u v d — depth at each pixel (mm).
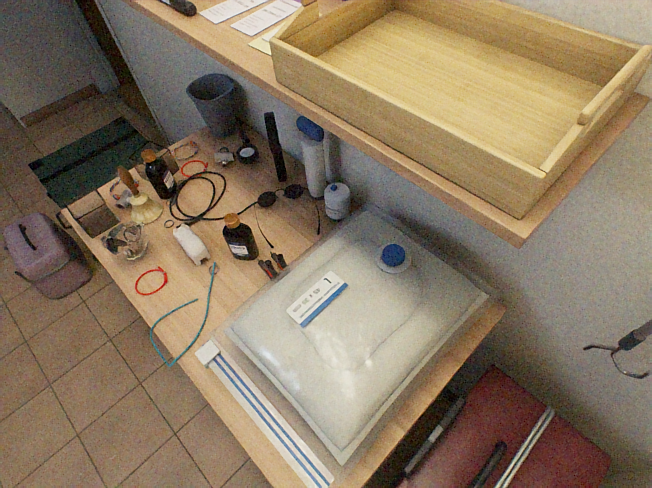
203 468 1371
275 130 934
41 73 2422
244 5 622
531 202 342
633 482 875
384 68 498
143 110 2557
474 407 824
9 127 2528
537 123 424
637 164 501
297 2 619
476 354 1108
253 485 1334
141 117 2512
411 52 515
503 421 807
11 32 2221
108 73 2618
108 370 1587
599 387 815
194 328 869
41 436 1460
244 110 1237
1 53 2241
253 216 1042
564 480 744
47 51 2382
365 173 959
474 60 497
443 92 463
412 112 371
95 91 2677
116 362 1604
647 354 673
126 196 1074
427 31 542
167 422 1464
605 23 437
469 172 365
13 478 1387
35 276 1638
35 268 1619
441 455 778
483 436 793
